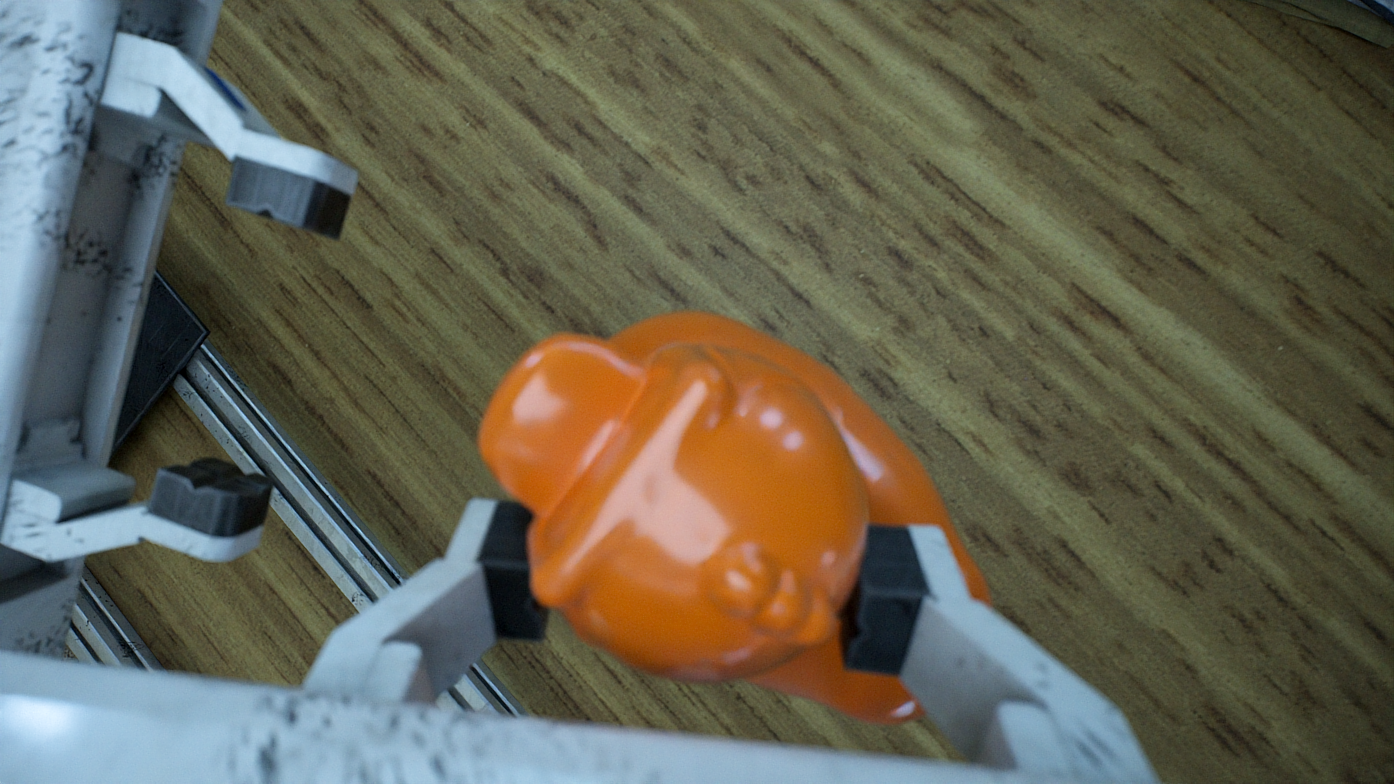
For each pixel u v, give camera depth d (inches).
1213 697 14.85
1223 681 14.80
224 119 5.19
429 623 4.06
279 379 20.36
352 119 19.47
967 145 15.66
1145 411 14.98
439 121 18.82
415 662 3.65
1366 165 13.84
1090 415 15.25
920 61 15.83
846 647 4.29
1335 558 14.22
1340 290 14.03
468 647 4.44
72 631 21.24
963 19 15.58
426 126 18.92
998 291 15.62
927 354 16.04
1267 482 14.47
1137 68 14.78
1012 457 15.67
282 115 20.03
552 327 18.25
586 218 17.92
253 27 20.16
